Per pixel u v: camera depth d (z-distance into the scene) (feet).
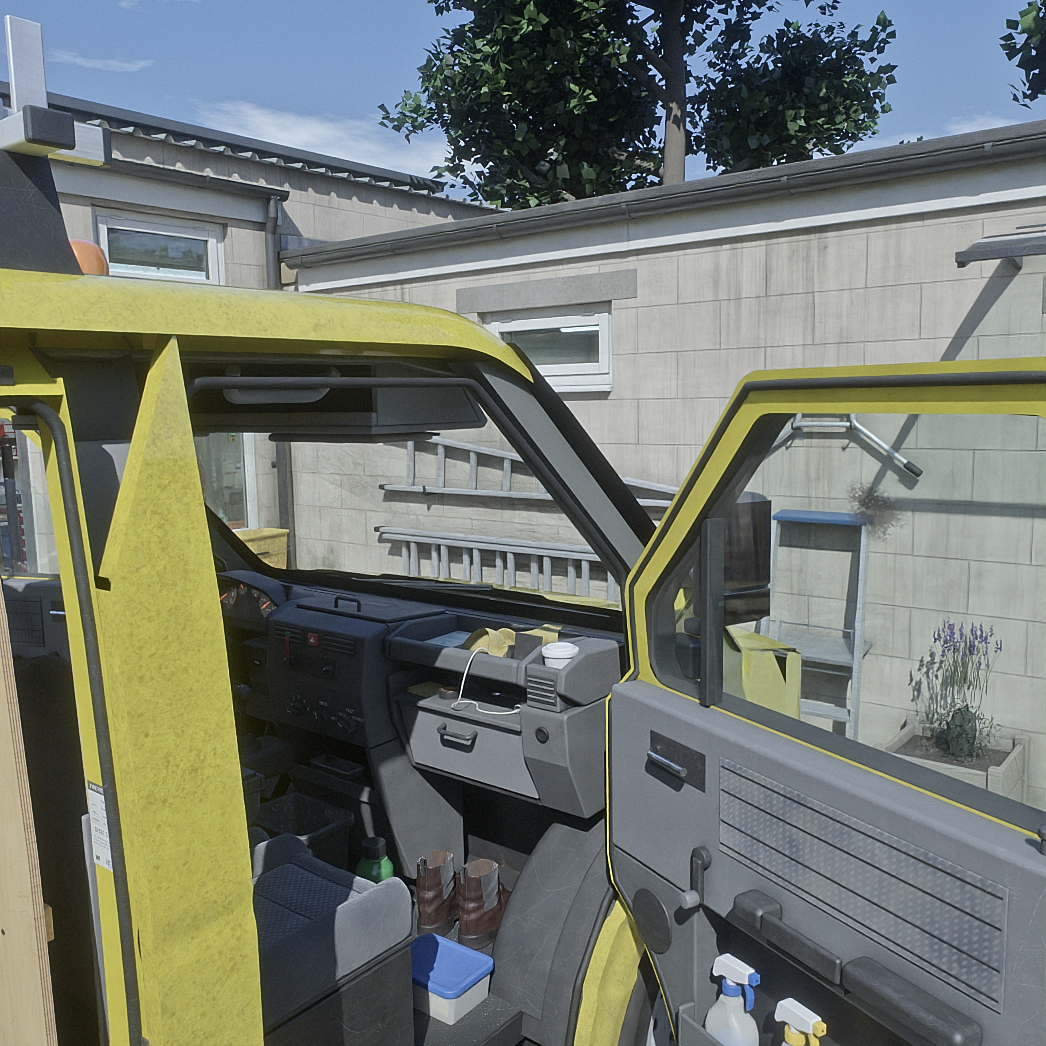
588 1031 6.518
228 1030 4.176
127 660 3.818
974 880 4.166
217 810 4.108
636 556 6.886
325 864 6.577
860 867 4.717
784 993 5.630
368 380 5.108
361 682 7.926
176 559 4.017
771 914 5.159
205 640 4.088
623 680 6.642
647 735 6.183
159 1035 3.941
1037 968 3.953
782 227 14.103
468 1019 6.866
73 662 4.040
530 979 6.980
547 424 6.219
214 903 4.093
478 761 7.764
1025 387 3.801
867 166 12.897
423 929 7.866
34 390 3.771
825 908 4.941
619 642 7.578
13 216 3.797
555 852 7.452
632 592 6.488
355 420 5.787
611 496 6.803
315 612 8.598
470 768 7.864
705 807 5.732
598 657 7.226
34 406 3.777
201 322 4.233
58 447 3.839
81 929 4.601
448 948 7.274
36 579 10.889
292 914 5.947
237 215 20.238
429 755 8.142
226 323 4.331
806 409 4.821
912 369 4.223
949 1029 4.155
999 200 12.312
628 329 16.014
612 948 6.662
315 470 21.357
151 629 3.902
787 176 13.996
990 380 3.888
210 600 4.117
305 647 8.368
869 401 4.473
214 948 4.096
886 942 4.614
